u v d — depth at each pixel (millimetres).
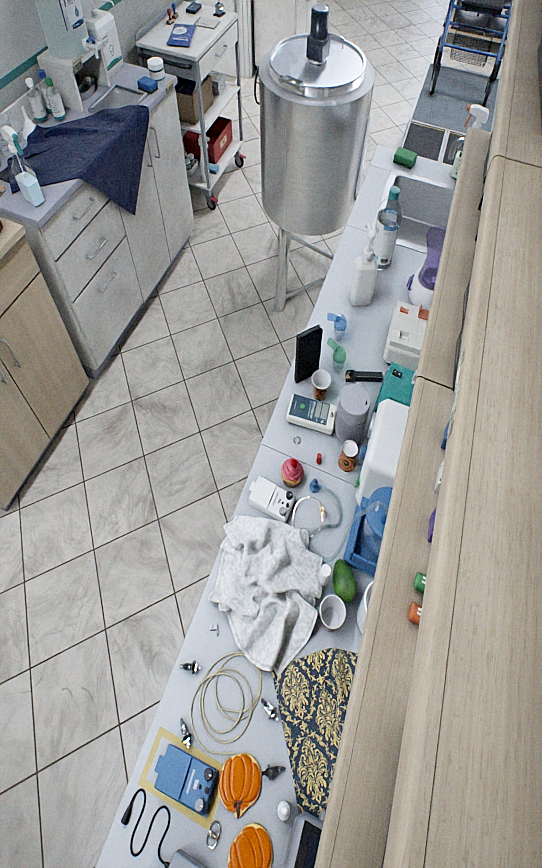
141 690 1766
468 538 293
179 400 2460
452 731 240
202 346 2657
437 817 221
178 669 982
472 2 3628
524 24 727
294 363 1420
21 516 2108
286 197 2333
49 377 2091
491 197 485
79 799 1593
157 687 1772
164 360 2597
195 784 861
